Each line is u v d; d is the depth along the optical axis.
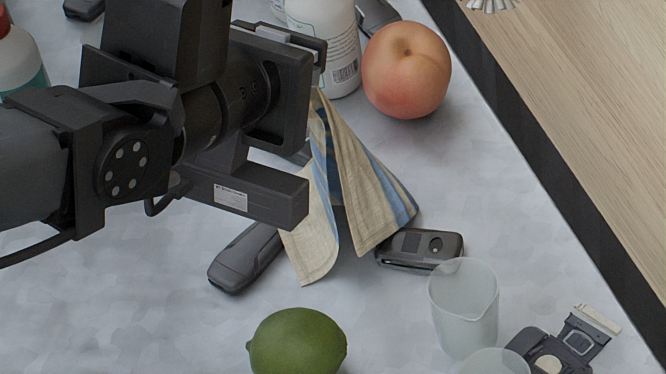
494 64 1.634
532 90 1.297
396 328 1.250
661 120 1.058
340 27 1.356
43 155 0.884
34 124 0.895
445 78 1.366
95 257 1.297
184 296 1.271
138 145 0.940
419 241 1.288
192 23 0.961
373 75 1.352
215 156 1.098
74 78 1.430
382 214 1.280
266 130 1.108
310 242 1.298
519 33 1.274
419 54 1.355
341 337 1.198
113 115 0.930
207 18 0.971
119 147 0.925
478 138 1.383
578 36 1.149
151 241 1.308
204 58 0.982
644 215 1.157
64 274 1.285
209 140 1.027
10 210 0.879
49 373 1.223
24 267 1.290
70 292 1.274
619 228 1.219
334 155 1.331
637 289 1.533
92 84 0.974
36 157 0.880
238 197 1.098
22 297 1.270
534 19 1.226
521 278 1.282
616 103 1.126
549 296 1.271
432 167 1.361
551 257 1.296
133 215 1.326
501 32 1.317
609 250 1.529
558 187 1.651
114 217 1.324
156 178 0.969
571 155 1.264
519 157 1.368
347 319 1.256
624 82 1.096
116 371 1.224
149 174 0.961
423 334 1.246
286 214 1.090
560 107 1.246
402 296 1.271
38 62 1.326
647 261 1.187
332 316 1.258
